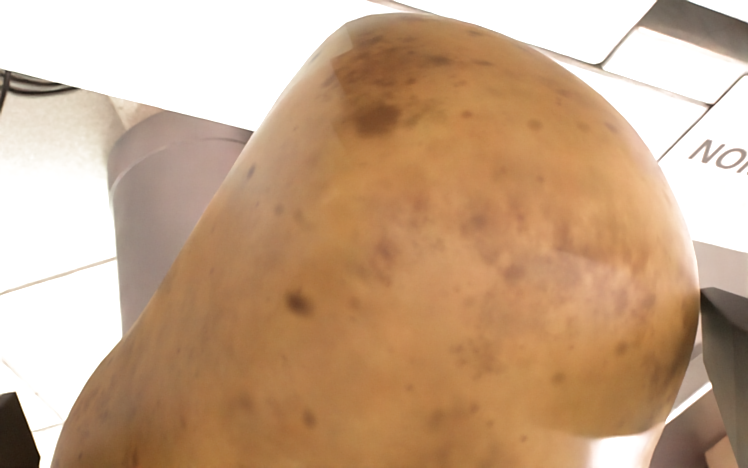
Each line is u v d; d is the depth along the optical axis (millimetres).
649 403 133
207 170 1424
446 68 137
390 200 125
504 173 127
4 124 1454
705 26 243
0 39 207
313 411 125
